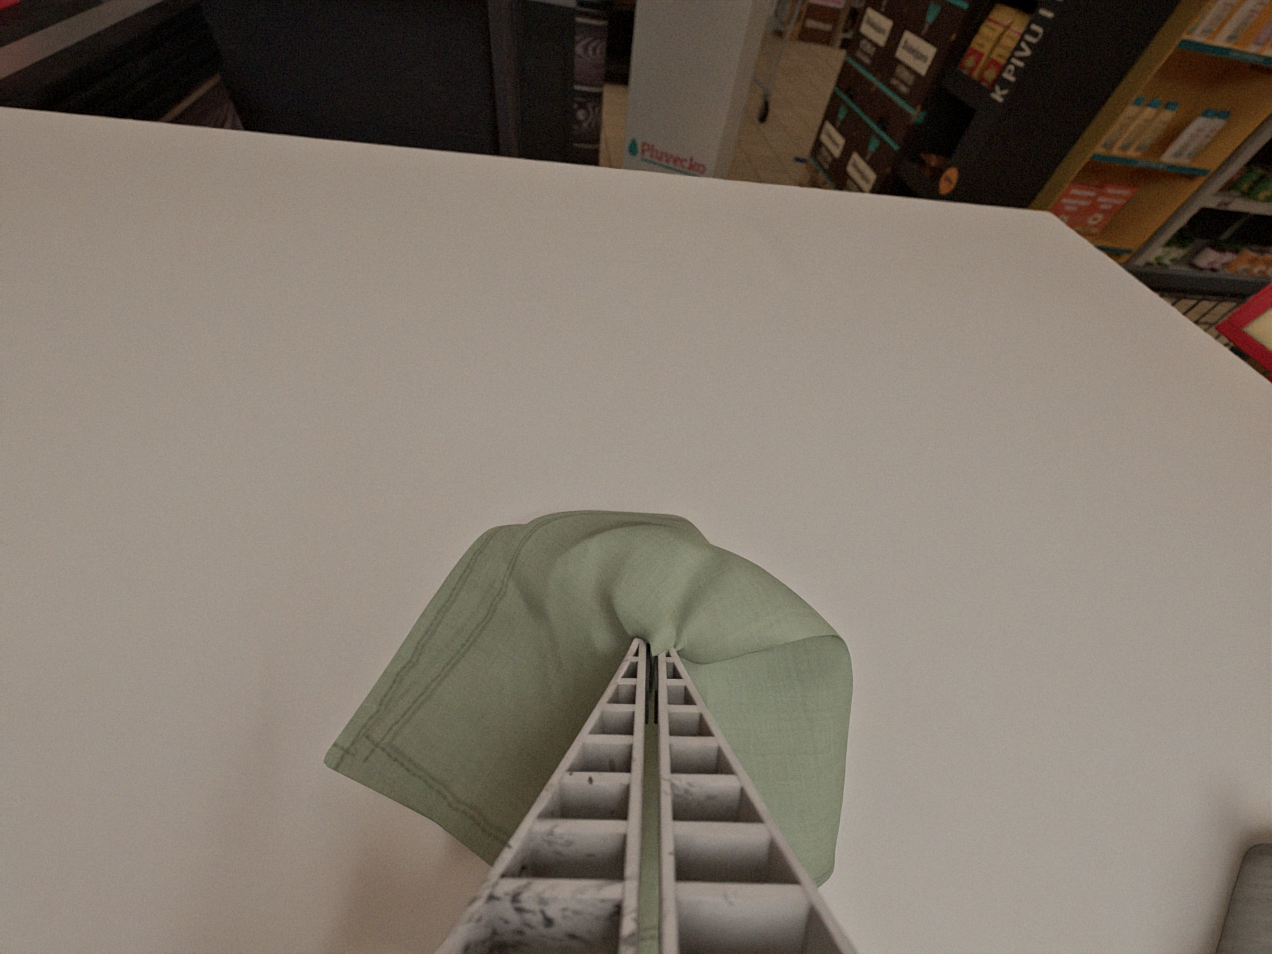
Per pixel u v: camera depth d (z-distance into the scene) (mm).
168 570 202
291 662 188
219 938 143
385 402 273
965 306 439
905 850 181
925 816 189
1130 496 318
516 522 240
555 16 1448
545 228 413
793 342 366
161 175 376
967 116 1909
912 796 192
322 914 149
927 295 441
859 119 2262
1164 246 2408
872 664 223
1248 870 190
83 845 150
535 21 1451
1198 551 296
